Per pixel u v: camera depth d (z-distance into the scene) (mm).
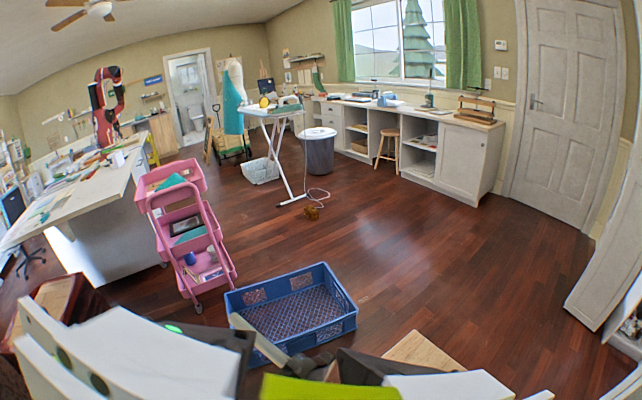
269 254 1761
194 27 4107
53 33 1423
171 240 1255
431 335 1049
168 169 1310
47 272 1470
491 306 1106
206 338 70
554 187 1599
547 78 1356
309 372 91
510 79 1673
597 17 662
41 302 682
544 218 1683
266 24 5049
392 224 1949
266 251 1793
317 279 1447
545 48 1254
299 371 92
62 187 1051
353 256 1669
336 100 3287
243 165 3140
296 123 4246
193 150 4703
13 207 1217
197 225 1353
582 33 874
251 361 966
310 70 4292
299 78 4693
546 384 578
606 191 1106
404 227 1895
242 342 82
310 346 1081
